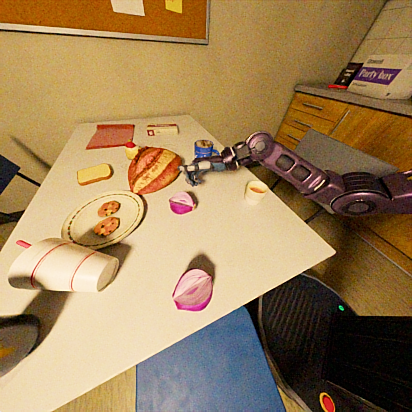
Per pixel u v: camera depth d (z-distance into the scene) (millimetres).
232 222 390
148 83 883
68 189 461
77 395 187
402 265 1015
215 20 796
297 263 317
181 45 817
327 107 1130
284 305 655
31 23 594
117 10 648
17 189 1038
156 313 248
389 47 1095
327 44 1120
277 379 535
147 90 906
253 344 419
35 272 217
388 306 864
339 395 479
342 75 1237
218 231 368
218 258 319
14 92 714
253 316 680
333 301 672
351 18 1050
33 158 940
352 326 537
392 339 412
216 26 814
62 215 388
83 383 194
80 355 211
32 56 658
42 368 202
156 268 300
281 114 1453
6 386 190
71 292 266
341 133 1092
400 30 1034
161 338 227
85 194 448
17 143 856
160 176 436
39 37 630
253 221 395
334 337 571
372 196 264
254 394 357
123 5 644
